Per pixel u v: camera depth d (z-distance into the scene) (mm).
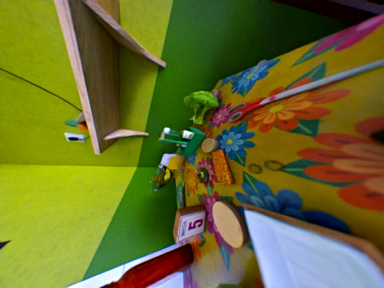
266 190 137
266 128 164
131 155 763
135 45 302
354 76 99
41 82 354
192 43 370
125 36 268
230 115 256
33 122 442
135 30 317
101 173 719
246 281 126
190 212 215
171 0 291
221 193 209
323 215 90
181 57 393
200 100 284
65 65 337
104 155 696
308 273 77
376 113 83
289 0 267
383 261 53
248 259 131
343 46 112
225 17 341
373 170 77
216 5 317
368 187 76
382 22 94
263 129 168
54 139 524
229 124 256
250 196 154
